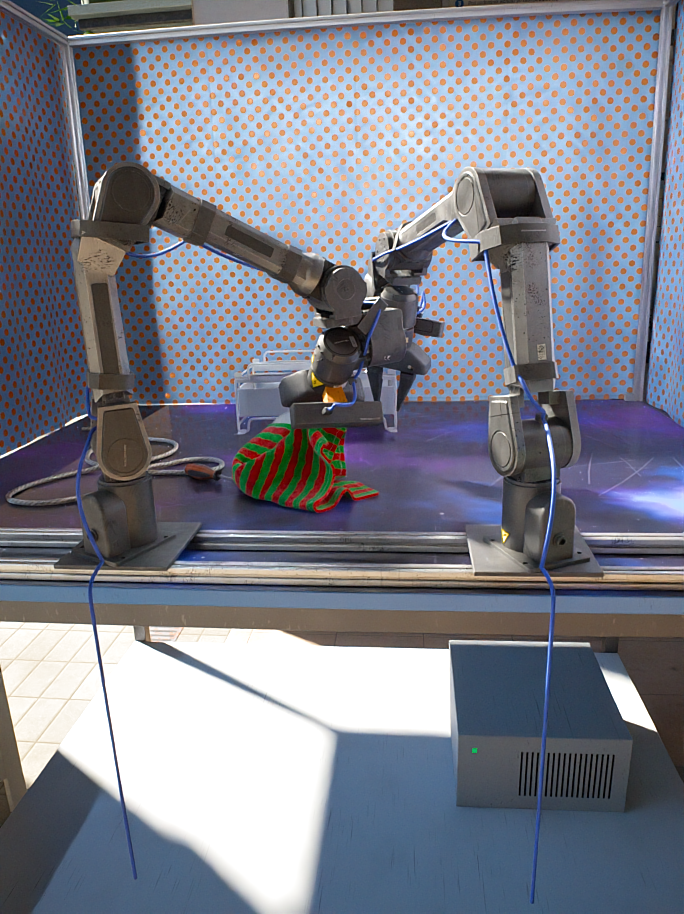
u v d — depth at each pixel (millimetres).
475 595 751
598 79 1514
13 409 1410
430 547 857
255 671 1821
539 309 730
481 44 1521
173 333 1774
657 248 8000
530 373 730
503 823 1301
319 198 1640
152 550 827
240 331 1758
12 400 1407
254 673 1812
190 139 1632
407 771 1445
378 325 898
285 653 1901
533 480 753
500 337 1697
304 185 1639
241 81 1586
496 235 718
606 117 1538
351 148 1607
